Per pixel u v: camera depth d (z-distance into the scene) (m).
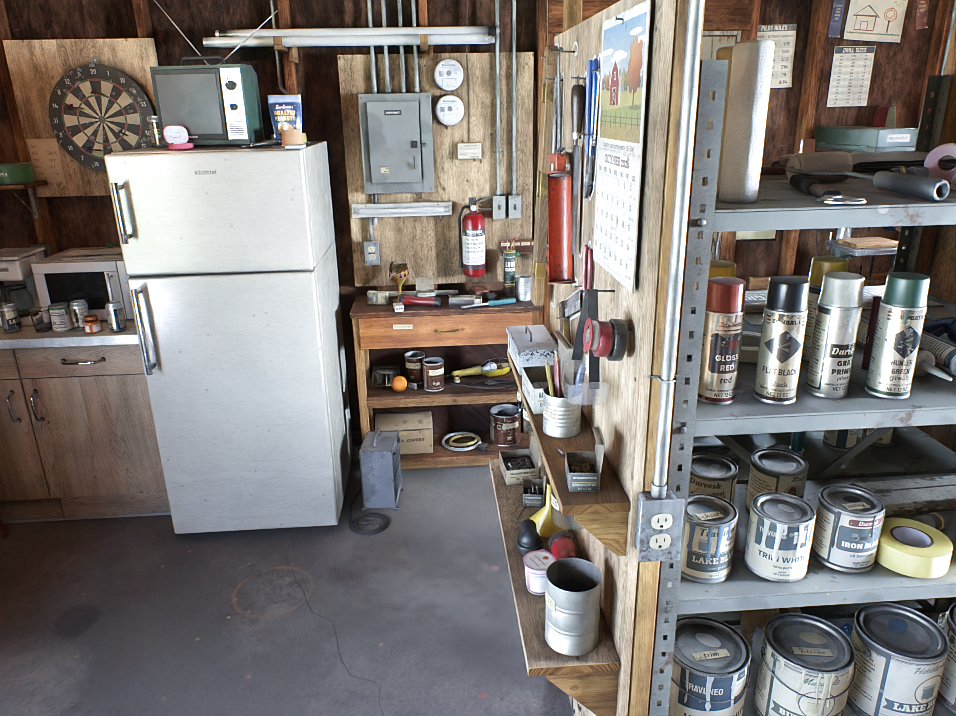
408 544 2.979
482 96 3.196
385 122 3.100
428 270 3.444
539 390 1.469
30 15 3.061
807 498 1.542
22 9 3.051
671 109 0.948
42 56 3.026
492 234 3.407
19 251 3.011
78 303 2.887
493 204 3.315
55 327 2.902
